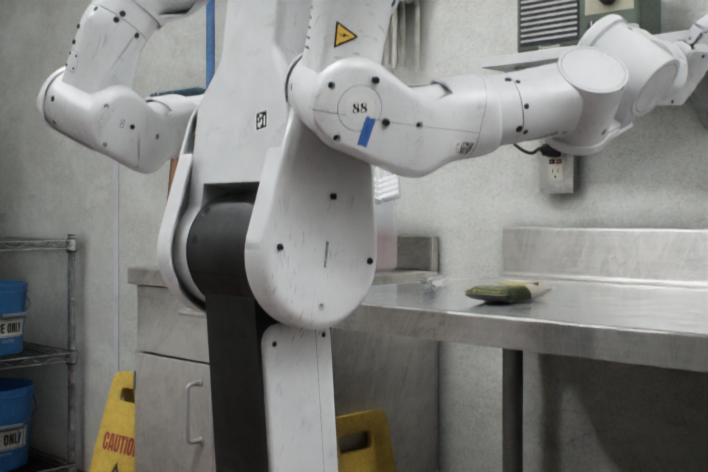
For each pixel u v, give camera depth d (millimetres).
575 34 1857
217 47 2877
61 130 1312
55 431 3543
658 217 1906
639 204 1934
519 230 2094
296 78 1002
